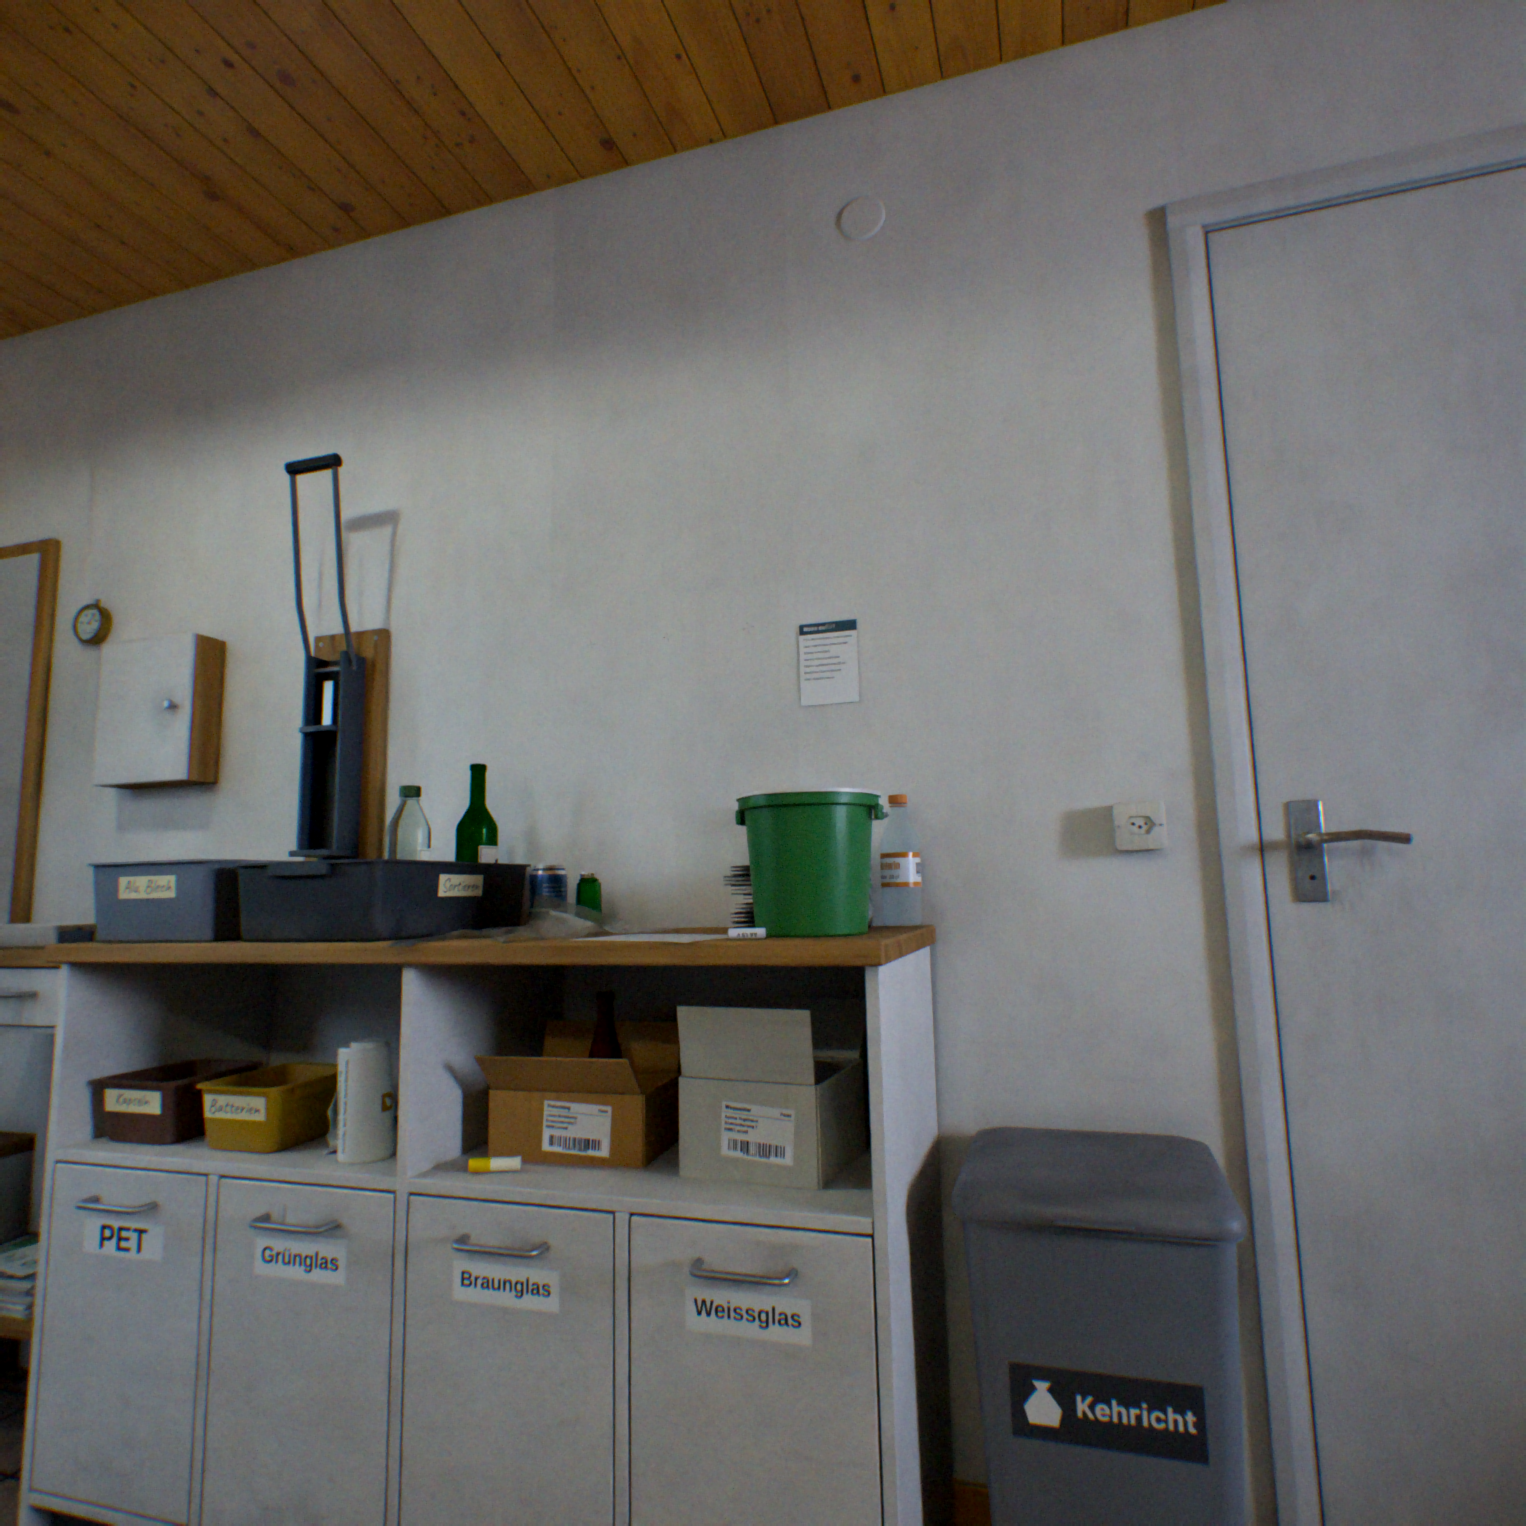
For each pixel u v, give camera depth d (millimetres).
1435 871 1368
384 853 1930
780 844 1273
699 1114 1302
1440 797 1378
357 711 1946
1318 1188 1365
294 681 2056
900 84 1763
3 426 2455
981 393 1661
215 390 2236
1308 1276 1356
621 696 1807
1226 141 1584
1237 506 1511
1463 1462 1277
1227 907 1431
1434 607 1409
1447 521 1418
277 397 2173
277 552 2116
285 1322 1345
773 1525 1108
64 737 2251
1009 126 1705
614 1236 1216
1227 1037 1423
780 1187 1242
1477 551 1401
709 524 1794
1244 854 1434
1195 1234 1088
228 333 2246
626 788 1780
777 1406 1123
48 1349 1470
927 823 1599
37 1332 1481
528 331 1978
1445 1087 1333
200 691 2057
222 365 2239
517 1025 1594
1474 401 1426
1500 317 1429
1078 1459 1118
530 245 2003
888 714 1643
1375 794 1403
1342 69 1541
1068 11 1623
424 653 1960
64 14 1591
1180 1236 1093
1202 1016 1436
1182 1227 1093
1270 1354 1345
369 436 2075
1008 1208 1154
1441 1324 1302
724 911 1691
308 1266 1344
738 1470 1128
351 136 1857
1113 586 1553
